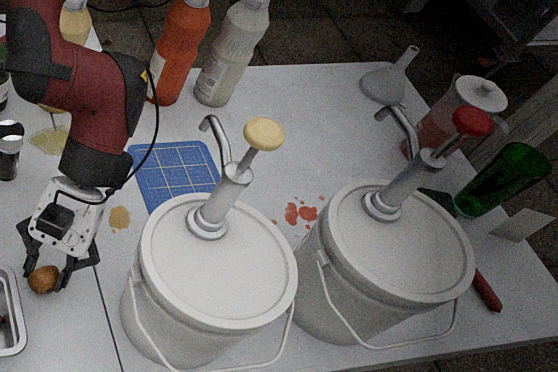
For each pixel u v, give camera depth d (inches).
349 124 48.82
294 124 47.99
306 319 36.82
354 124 48.90
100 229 39.99
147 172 43.13
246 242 31.33
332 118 48.96
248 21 41.07
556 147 96.47
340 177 45.42
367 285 31.12
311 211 43.16
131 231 40.22
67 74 27.24
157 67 44.40
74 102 28.46
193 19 40.33
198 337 30.32
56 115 45.21
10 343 33.85
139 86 29.12
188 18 40.34
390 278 31.24
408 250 32.42
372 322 33.82
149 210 41.27
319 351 37.05
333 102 50.07
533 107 66.82
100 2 102.17
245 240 31.39
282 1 109.16
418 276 31.54
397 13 111.48
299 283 36.18
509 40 94.93
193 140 45.59
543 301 41.40
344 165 46.17
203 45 99.30
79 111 29.29
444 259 32.40
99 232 39.85
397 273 31.47
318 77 51.62
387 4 113.02
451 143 28.80
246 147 45.90
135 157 43.78
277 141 24.96
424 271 31.77
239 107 48.27
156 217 31.28
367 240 32.44
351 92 51.08
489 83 41.58
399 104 50.91
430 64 104.38
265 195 43.47
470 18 114.04
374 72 50.95
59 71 27.00
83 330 35.82
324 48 103.03
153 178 42.89
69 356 34.81
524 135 68.16
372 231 32.83
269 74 51.01
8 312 34.02
